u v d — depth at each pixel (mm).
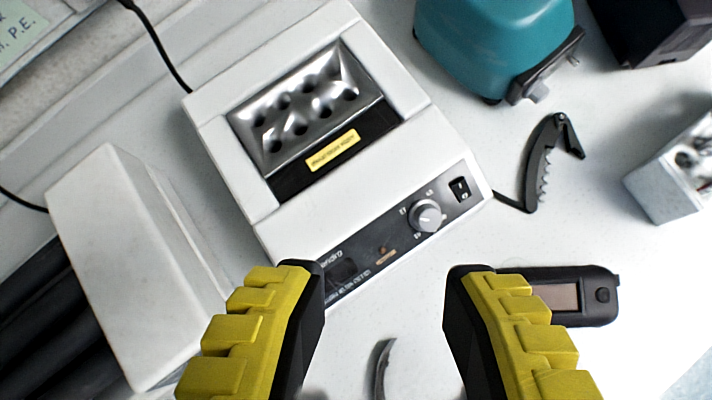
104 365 334
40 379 347
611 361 365
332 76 402
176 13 456
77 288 358
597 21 440
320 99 366
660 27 351
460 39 389
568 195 409
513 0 350
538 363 77
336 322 408
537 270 370
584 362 369
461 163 341
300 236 340
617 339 369
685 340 359
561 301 355
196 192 463
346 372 396
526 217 409
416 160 343
